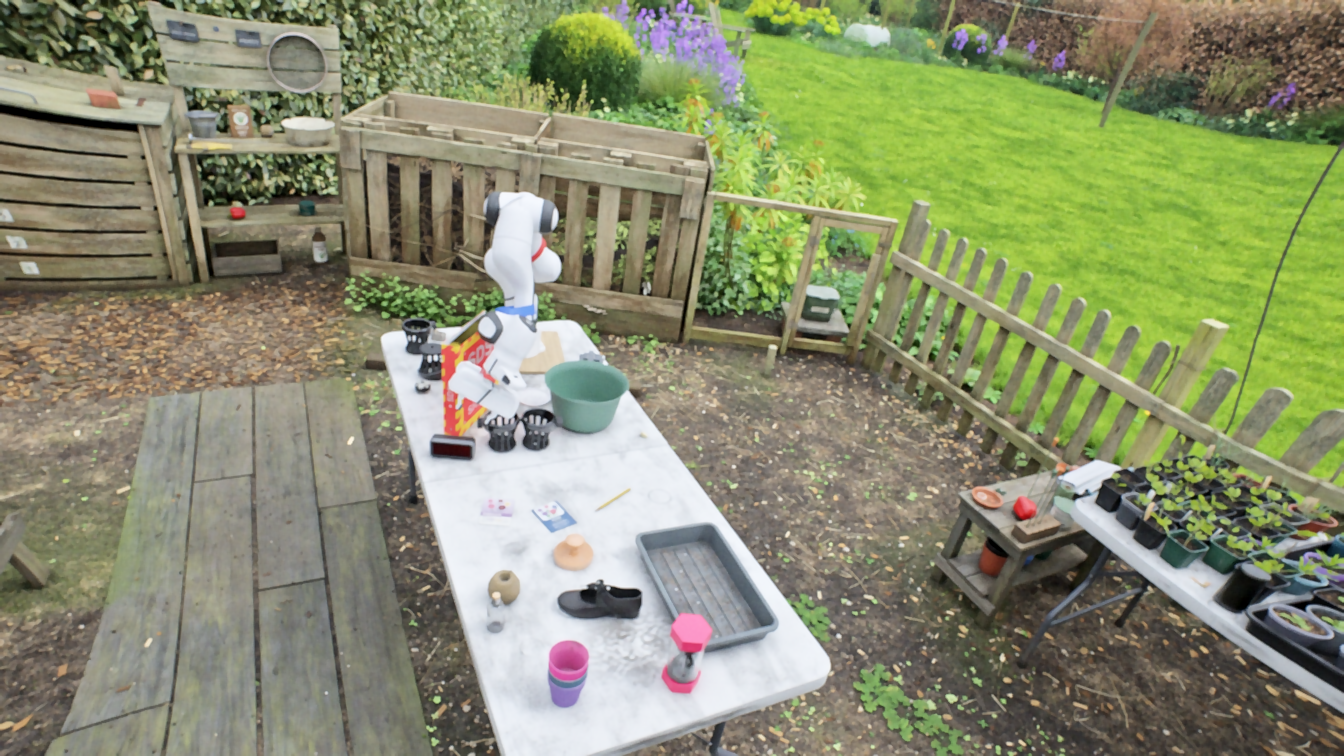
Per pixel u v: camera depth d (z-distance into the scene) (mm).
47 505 2761
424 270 4415
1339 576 2144
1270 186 11807
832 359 4770
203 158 5336
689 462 3577
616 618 1727
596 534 1961
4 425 3115
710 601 1812
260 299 4389
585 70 8302
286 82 4408
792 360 4677
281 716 2172
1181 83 17598
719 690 1596
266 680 2266
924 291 4226
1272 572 2049
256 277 4629
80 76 4383
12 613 2371
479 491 2045
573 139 4809
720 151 5927
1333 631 1925
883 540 3277
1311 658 1873
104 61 4876
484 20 8503
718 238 5168
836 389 4427
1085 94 18926
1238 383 5294
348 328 4235
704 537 1990
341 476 3141
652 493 2141
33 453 2988
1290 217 10189
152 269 4298
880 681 2608
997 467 3925
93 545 2623
